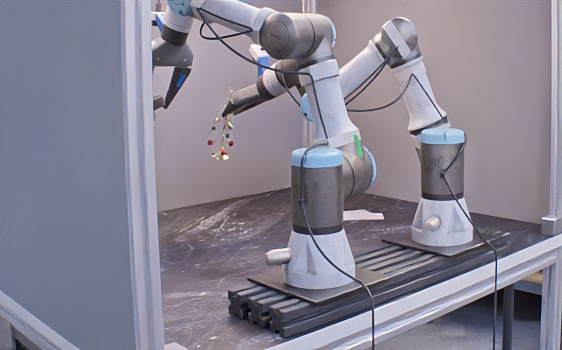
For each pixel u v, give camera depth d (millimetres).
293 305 1214
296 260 1291
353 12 2295
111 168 991
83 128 1046
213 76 2182
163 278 1487
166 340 1171
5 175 1300
